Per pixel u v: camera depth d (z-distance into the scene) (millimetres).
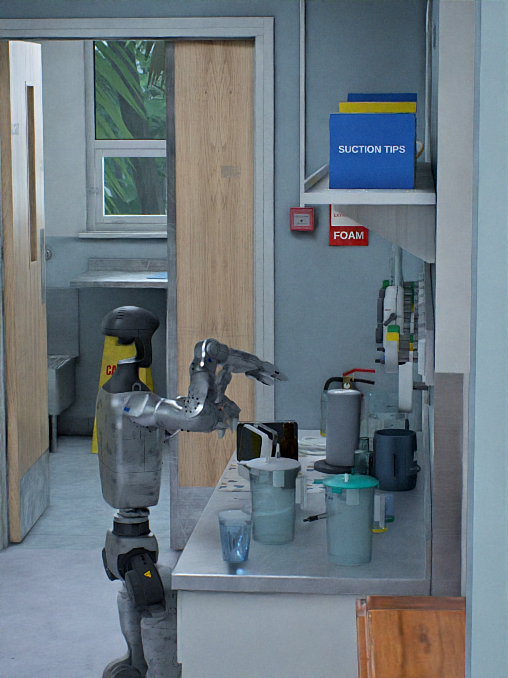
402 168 3412
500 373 1047
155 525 7361
